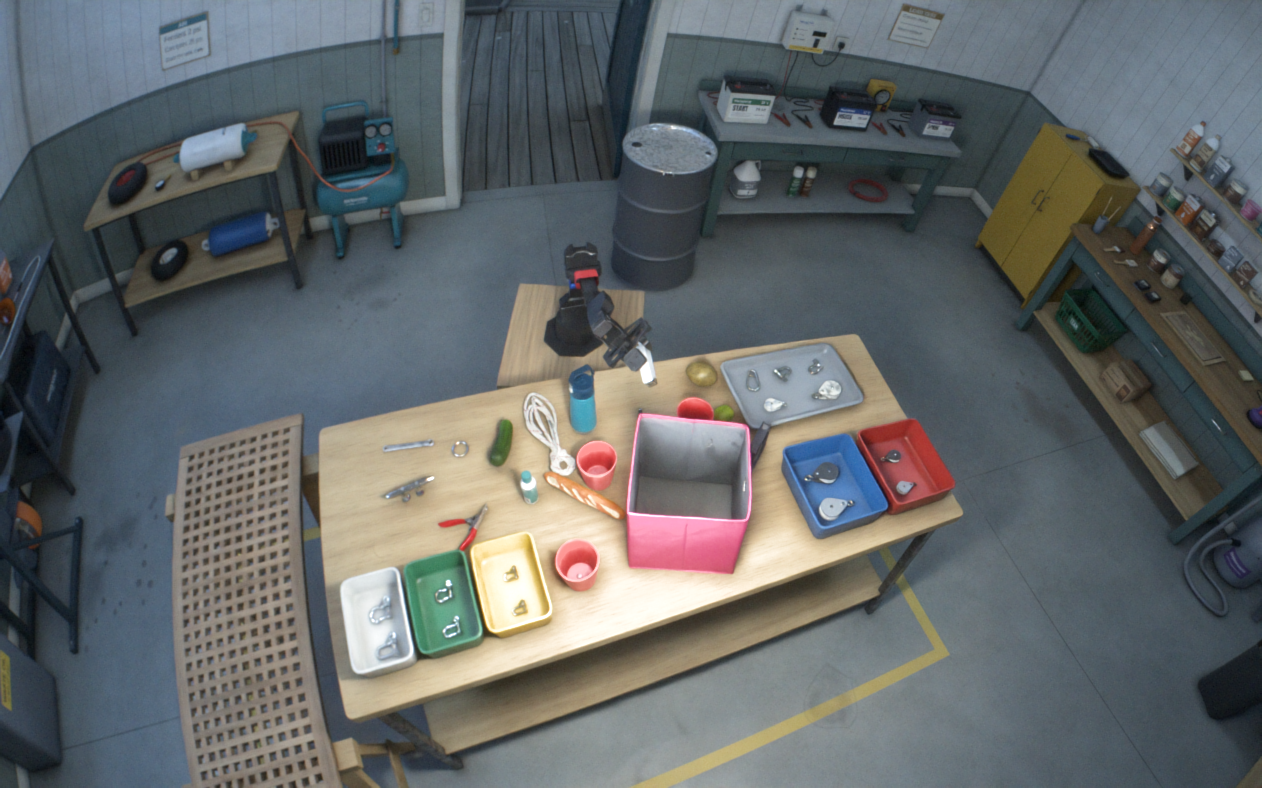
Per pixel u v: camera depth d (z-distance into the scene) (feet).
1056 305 14.248
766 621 6.912
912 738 7.563
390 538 3.386
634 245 8.839
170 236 3.515
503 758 4.860
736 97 9.247
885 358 11.469
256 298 5.013
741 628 6.701
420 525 3.599
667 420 4.504
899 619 8.530
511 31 11.590
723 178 10.146
